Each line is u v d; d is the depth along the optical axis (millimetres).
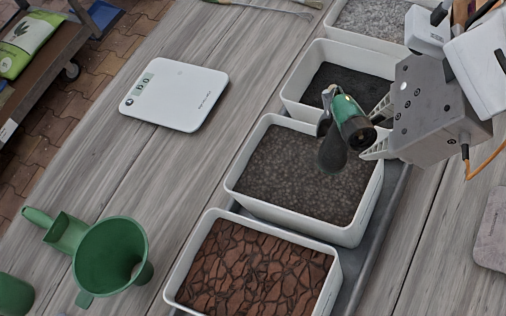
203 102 822
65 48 1833
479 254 710
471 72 313
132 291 676
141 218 734
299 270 616
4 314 609
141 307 665
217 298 595
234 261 616
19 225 713
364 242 729
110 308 661
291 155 697
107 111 833
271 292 604
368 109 788
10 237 702
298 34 939
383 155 464
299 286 607
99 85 1997
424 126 398
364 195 646
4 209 1679
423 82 421
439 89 401
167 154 793
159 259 703
